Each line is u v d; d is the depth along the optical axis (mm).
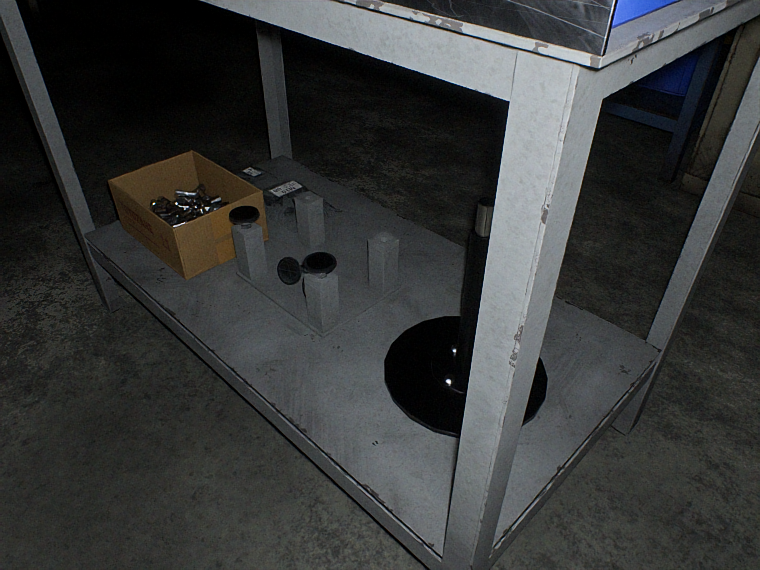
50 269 1554
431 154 2099
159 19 3440
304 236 1260
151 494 1044
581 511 1025
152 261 1237
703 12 369
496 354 485
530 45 319
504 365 484
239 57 2916
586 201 1852
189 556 957
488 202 774
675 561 957
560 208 396
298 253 1253
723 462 1105
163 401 1209
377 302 1135
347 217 1378
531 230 401
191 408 1195
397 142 2174
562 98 342
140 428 1155
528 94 356
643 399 1085
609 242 1674
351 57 2930
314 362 1013
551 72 339
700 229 905
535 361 508
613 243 1670
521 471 848
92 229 1331
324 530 994
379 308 1125
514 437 567
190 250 1159
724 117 1724
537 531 995
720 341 1361
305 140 2181
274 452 1114
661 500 1043
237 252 1164
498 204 411
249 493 1047
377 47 432
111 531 989
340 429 903
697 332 1384
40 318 1403
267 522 1004
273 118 1558
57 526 995
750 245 1668
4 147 2115
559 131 353
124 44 3064
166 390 1232
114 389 1233
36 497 1037
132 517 1009
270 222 1359
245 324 1087
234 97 2505
